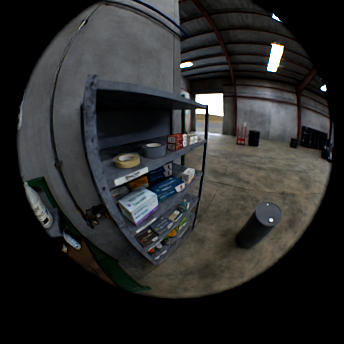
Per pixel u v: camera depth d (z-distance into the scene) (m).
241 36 3.078
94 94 0.196
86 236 0.347
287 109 6.204
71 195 0.345
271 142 7.497
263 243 0.505
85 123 0.191
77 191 0.422
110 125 0.635
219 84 11.030
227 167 3.583
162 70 0.965
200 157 4.760
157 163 0.446
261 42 2.617
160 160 0.460
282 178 2.012
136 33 0.562
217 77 10.513
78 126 0.444
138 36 0.595
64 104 0.327
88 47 0.304
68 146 0.391
